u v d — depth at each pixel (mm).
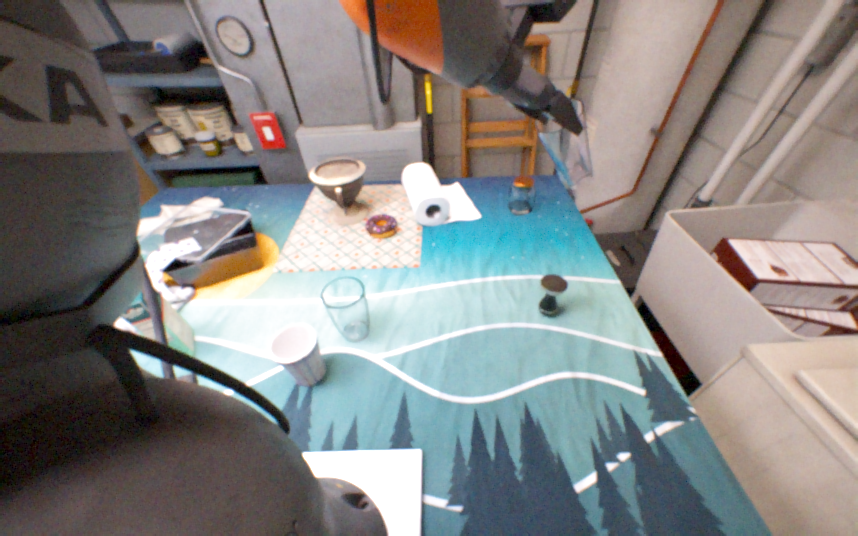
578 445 571
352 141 1274
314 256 942
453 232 1011
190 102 1645
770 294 949
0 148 100
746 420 715
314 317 789
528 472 543
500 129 1891
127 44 1551
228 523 161
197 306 824
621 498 516
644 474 538
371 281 870
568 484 530
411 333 748
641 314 1671
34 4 109
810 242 1025
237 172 1768
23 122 104
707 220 1172
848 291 909
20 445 151
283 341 636
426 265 908
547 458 557
